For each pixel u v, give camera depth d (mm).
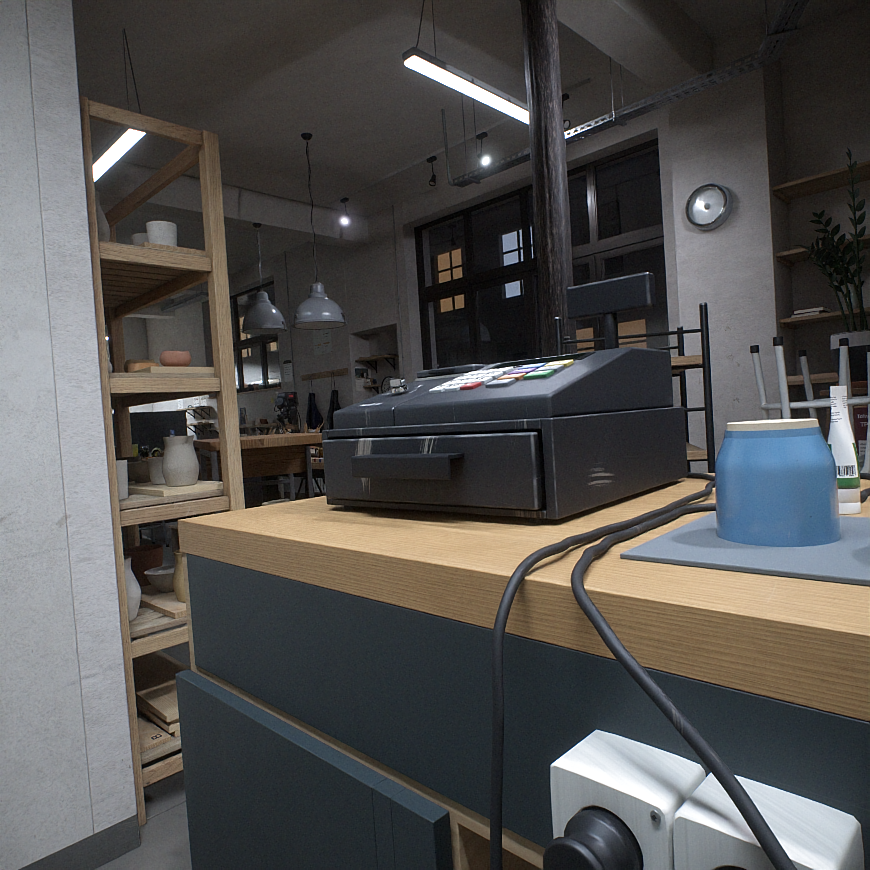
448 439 641
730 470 453
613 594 364
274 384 9259
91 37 3705
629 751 350
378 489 712
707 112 4175
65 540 1468
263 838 645
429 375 898
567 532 549
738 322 4131
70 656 1469
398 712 508
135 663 2224
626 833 315
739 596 342
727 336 4186
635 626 356
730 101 4070
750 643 312
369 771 532
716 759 282
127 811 1548
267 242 8119
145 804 1745
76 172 1503
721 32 4074
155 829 1631
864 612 304
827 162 4039
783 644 302
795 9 2851
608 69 4447
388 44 3982
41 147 1451
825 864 257
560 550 445
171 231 1866
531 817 418
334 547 554
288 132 5098
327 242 7180
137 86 4267
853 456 543
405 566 490
